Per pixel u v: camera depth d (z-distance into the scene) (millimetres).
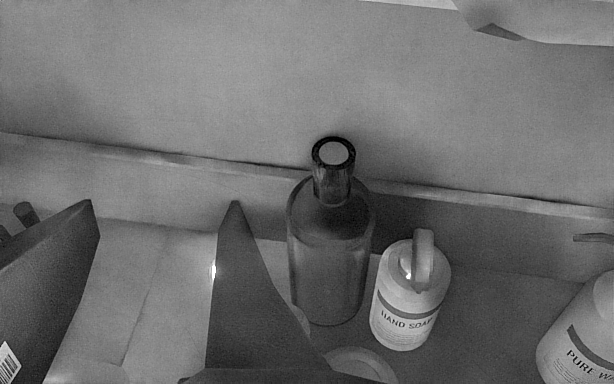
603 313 466
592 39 339
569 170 531
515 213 560
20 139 600
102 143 605
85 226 122
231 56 484
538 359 575
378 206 584
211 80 509
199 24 462
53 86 546
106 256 654
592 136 494
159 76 515
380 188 567
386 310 534
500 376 576
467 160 541
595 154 510
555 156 520
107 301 620
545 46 430
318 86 496
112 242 665
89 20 476
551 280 643
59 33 492
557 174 538
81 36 491
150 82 523
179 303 620
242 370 69
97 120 576
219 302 86
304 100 511
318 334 601
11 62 529
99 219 685
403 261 504
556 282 642
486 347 595
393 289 505
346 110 513
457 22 425
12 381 101
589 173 531
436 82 473
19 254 101
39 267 106
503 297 630
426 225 598
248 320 82
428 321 539
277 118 535
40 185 649
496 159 534
